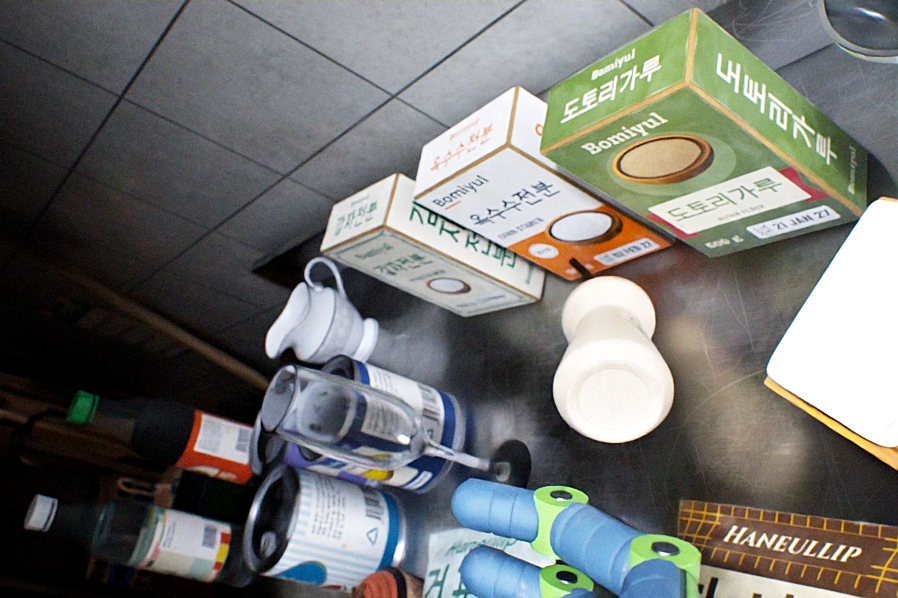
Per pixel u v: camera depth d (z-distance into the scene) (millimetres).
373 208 680
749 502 494
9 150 1065
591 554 199
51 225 1288
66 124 970
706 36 431
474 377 779
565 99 500
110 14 757
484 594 219
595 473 605
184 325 1678
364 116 837
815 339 453
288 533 710
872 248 445
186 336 1415
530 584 214
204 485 2240
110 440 2728
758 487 492
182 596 3492
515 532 219
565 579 213
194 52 788
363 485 834
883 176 501
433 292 778
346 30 716
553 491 221
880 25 332
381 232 666
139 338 1836
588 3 633
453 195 610
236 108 868
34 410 3171
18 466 4180
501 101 567
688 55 422
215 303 1504
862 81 540
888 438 390
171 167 1024
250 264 1287
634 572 182
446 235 687
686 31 429
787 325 518
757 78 453
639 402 502
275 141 917
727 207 519
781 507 476
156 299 1548
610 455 600
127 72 842
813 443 474
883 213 439
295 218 1097
